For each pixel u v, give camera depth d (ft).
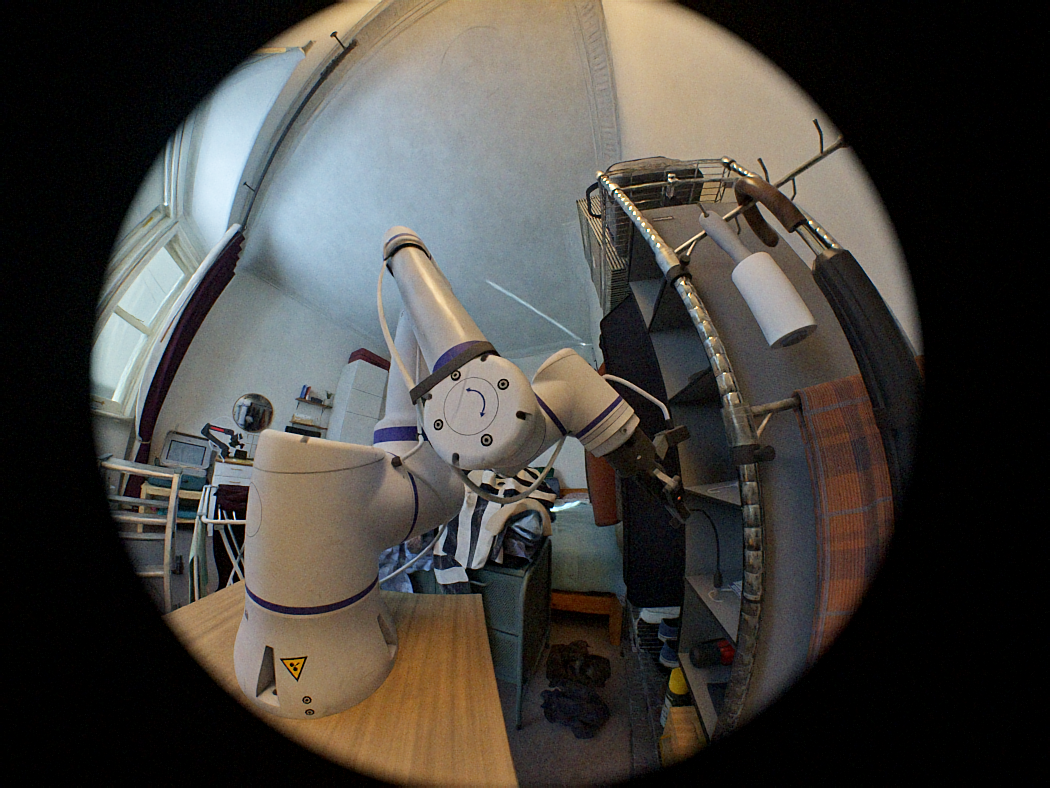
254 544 0.301
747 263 0.439
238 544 1.676
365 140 2.651
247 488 1.903
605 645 1.977
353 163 3.061
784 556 0.305
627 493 1.238
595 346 8.540
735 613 0.410
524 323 9.889
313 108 1.620
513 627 1.566
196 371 3.243
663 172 1.229
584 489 8.553
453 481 1.217
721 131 0.784
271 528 0.336
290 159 2.398
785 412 0.470
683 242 0.903
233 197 1.994
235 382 4.526
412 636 0.548
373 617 0.443
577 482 8.981
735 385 0.542
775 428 0.476
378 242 5.403
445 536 2.143
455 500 1.174
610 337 1.695
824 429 0.297
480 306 8.740
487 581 1.892
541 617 2.145
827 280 0.228
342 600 0.377
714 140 0.918
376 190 3.858
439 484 1.063
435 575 2.002
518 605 1.666
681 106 0.977
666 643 0.970
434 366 0.722
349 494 0.526
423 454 1.063
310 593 0.320
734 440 0.504
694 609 0.711
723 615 0.435
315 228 4.404
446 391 0.541
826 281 0.233
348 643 0.313
